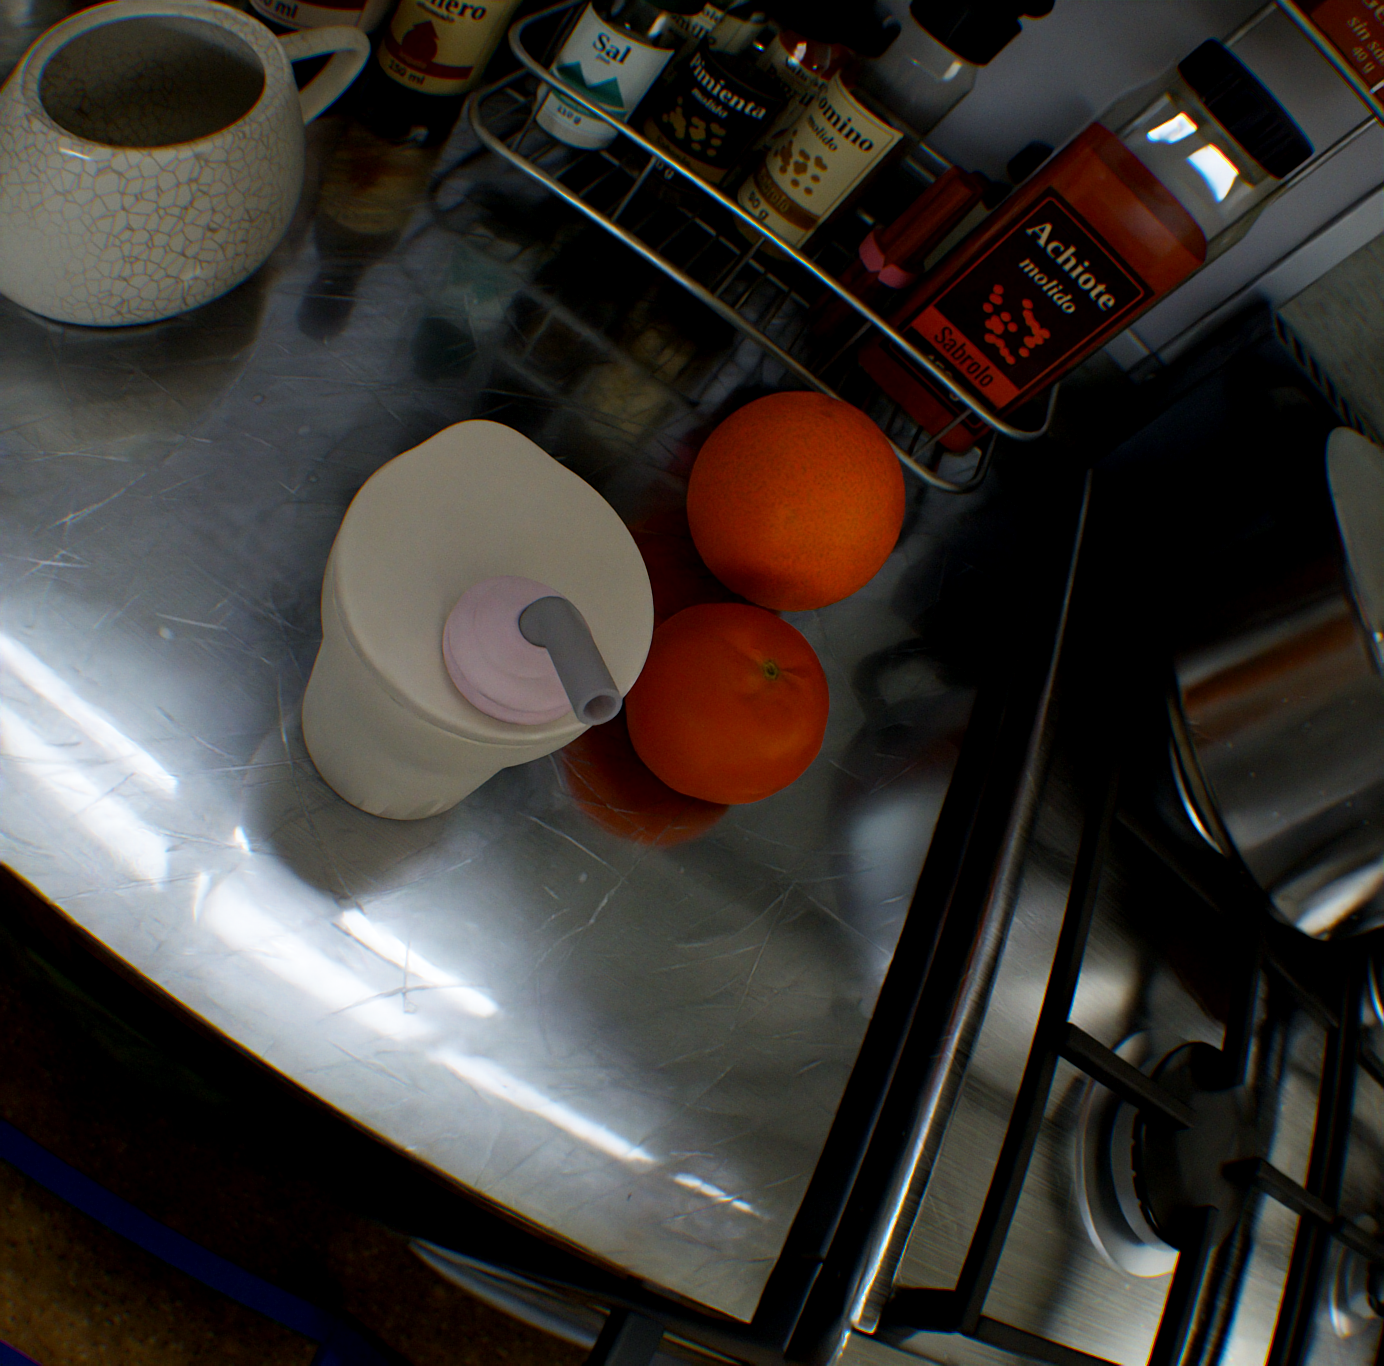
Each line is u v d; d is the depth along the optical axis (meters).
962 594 0.453
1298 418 0.415
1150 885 0.421
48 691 0.244
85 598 0.258
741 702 0.301
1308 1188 0.379
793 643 0.317
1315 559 0.345
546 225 0.410
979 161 0.466
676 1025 0.307
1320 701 0.337
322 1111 0.258
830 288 0.374
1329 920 0.377
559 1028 0.288
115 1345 0.791
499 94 0.433
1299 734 0.346
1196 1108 0.349
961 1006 0.336
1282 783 0.356
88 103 0.283
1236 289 0.455
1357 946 0.466
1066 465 0.547
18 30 0.302
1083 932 0.345
